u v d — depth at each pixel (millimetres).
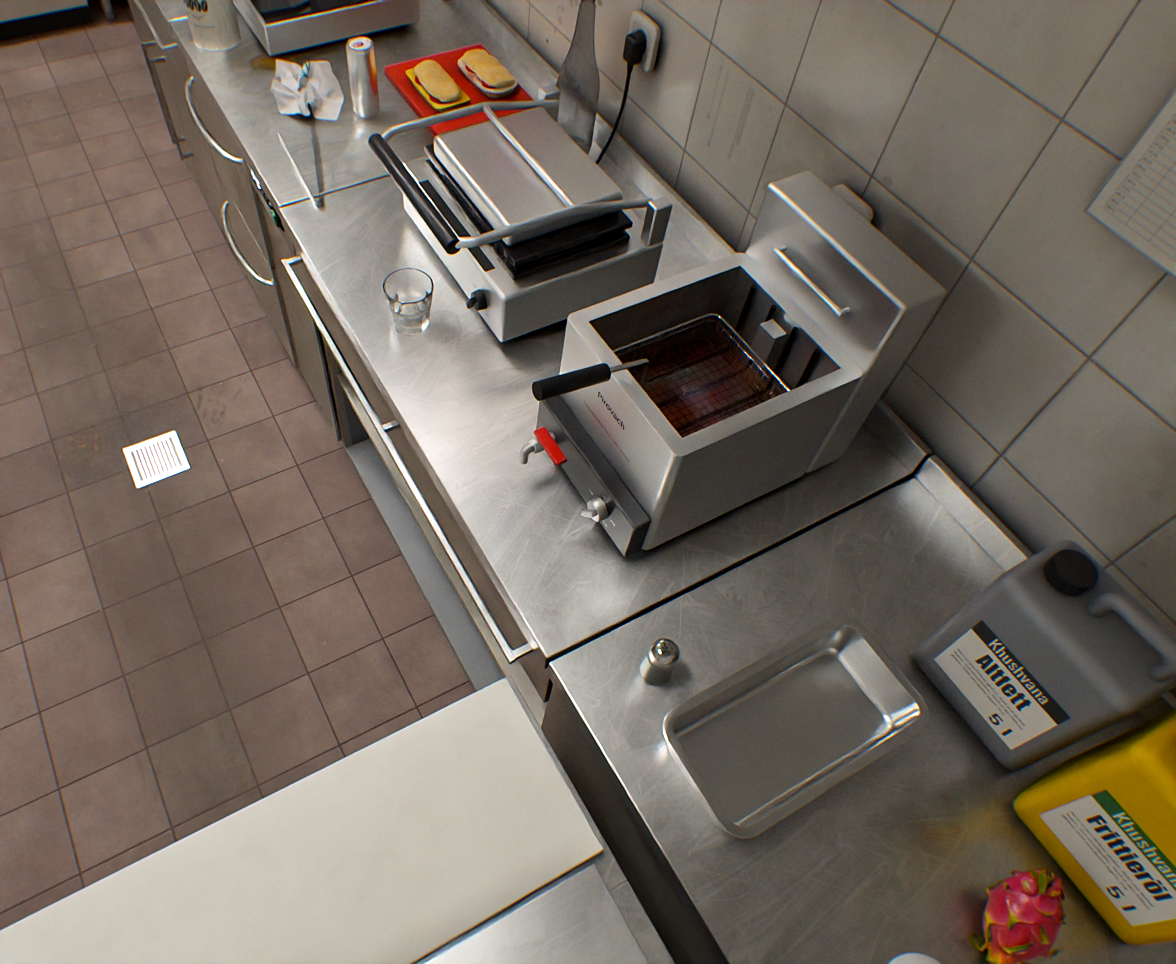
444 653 2050
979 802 1033
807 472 1278
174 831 1794
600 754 1058
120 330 2583
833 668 1118
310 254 1520
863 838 1003
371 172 1659
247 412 2430
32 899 1708
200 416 2414
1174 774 818
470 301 1370
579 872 914
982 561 1227
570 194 1339
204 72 1827
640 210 1633
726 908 953
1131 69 859
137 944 891
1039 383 1087
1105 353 995
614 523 1162
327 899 925
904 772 1049
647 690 1093
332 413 2137
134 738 1899
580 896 900
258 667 2007
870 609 1174
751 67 1320
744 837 935
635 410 1043
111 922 901
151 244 2804
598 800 1214
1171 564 1023
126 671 1985
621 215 1379
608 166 1707
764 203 1132
